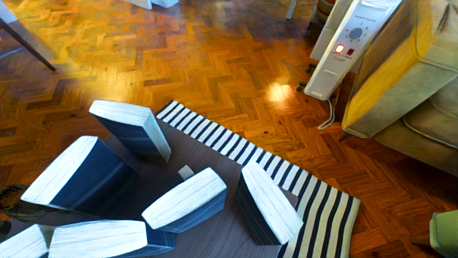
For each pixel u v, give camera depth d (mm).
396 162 961
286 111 1131
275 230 231
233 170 456
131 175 405
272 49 1495
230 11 1838
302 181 875
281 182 872
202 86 1228
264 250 365
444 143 665
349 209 809
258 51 1473
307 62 1414
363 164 949
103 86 1197
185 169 435
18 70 1254
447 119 609
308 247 730
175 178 440
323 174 911
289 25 1722
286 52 1478
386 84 655
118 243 217
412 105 638
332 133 1051
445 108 603
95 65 1310
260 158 934
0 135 971
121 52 1405
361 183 892
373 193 866
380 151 995
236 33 1612
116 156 347
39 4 1785
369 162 956
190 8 1844
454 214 592
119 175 363
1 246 212
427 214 822
